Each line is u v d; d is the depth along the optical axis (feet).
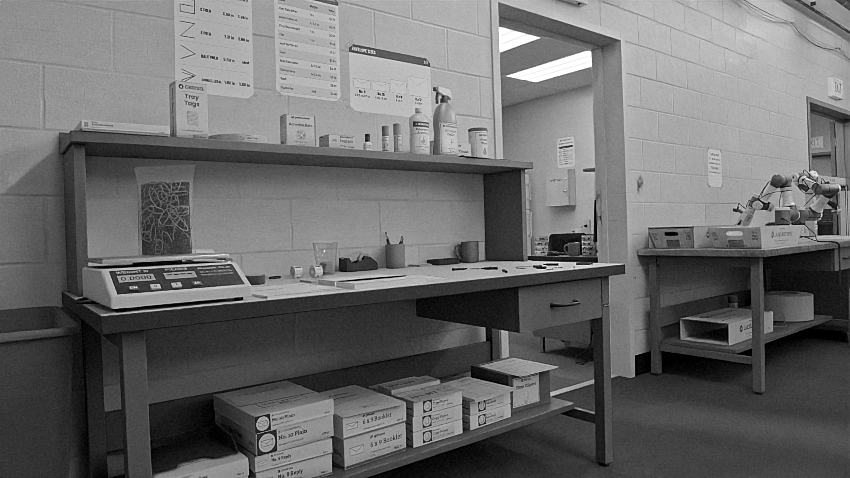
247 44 7.008
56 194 5.768
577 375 12.151
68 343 4.257
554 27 10.893
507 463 7.685
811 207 13.354
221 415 5.884
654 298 11.863
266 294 4.688
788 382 10.967
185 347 6.522
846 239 13.575
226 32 6.851
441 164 7.751
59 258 5.777
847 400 9.695
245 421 5.410
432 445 6.436
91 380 5.660
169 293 4.130
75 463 5.824
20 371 4.045
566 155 24.465
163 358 6.375
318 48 7.596
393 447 6.203
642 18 12.315
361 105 7.988
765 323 12.078
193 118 5.808
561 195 24.123
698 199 13.649
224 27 6.837
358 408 6.087
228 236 6.843
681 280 13.116
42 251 5.687
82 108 5.919
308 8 7.513
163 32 6.417
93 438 5.658
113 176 6.094
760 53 15.990
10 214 5.525
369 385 7.683
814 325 13.201
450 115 7.812
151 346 6.301
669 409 9.675
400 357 8.079
